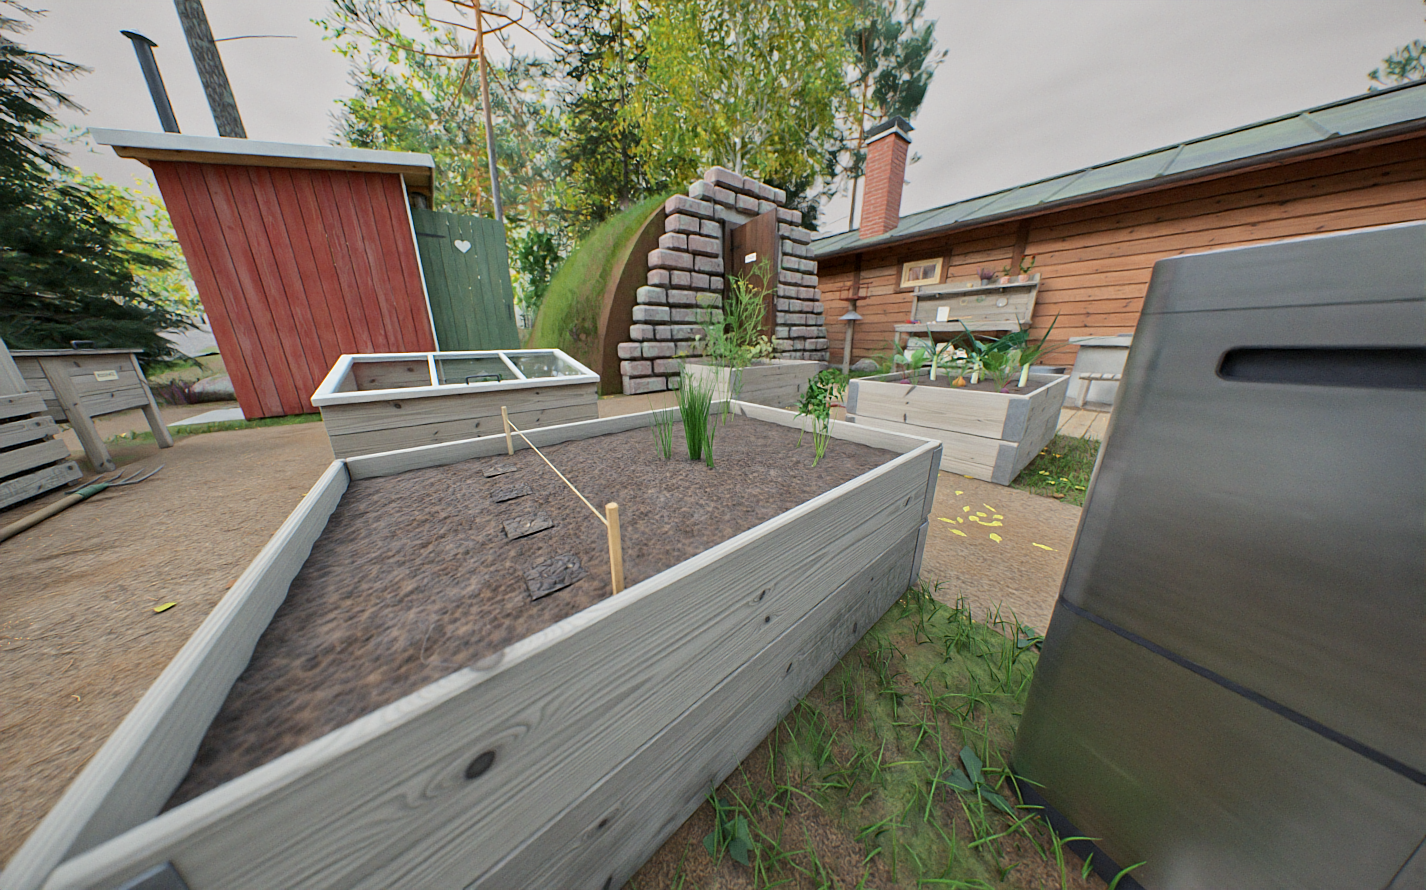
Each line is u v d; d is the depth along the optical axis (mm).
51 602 914
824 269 7174
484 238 3852
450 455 874
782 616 534
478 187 16652
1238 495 312
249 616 354
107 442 2364
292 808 211
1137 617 377
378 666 331
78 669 724
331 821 224
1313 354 282
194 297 32612
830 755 545
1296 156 2972
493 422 1813
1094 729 421
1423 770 257
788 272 5327
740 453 922
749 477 771
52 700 662
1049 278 4648
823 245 7842
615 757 372
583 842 369
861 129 14193
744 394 2936
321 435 2515
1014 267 4879
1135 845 401
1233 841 338
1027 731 488
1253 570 310
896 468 696
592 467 839
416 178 3580
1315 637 288
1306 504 284
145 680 699
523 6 9969
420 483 752
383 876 251
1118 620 391
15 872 170
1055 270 4584
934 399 1708
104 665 733
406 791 249
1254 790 324
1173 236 3833
